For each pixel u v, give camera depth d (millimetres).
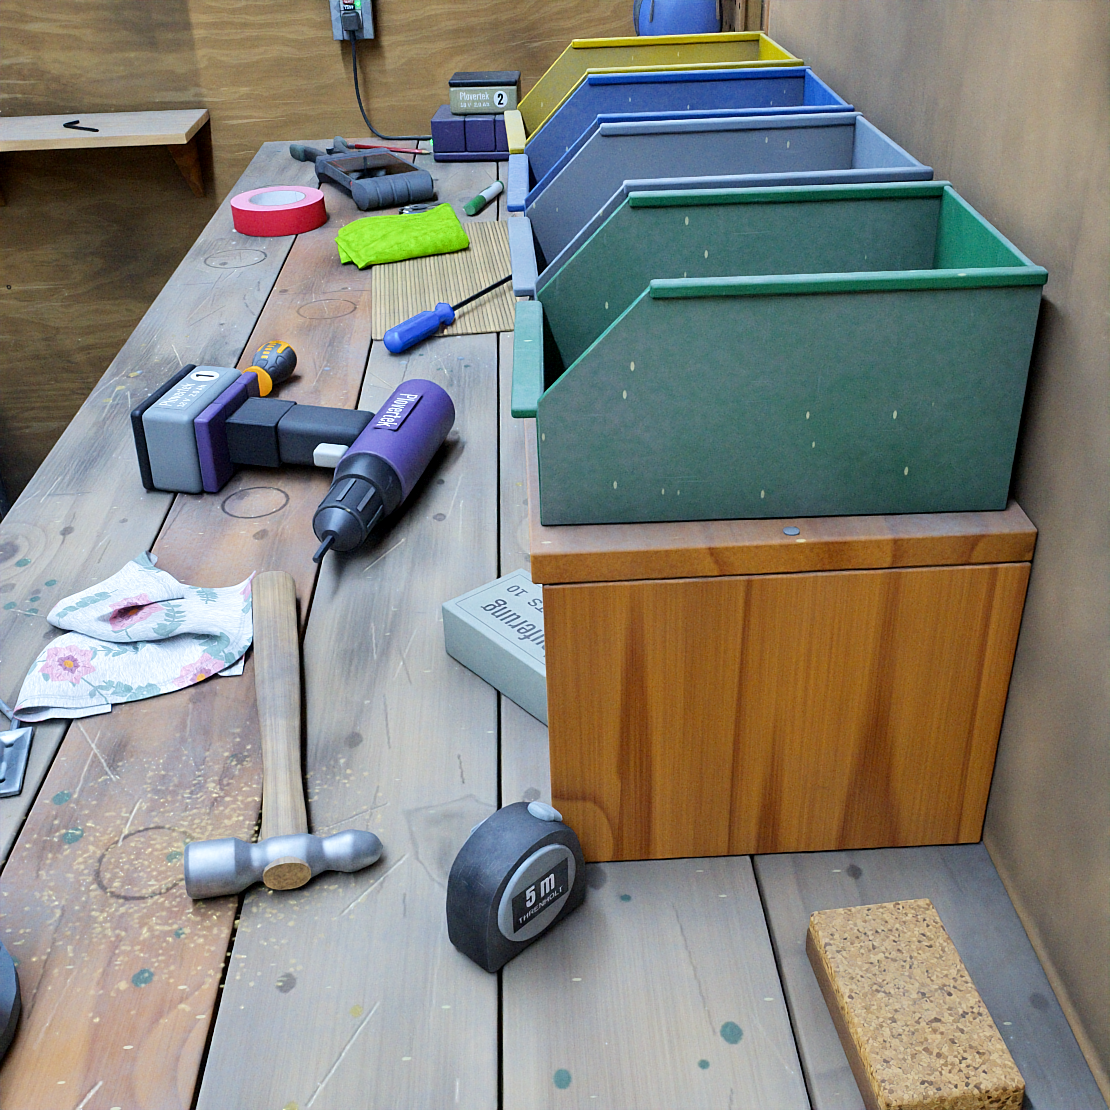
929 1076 543
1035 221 591
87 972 645
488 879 614
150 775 776
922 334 569
